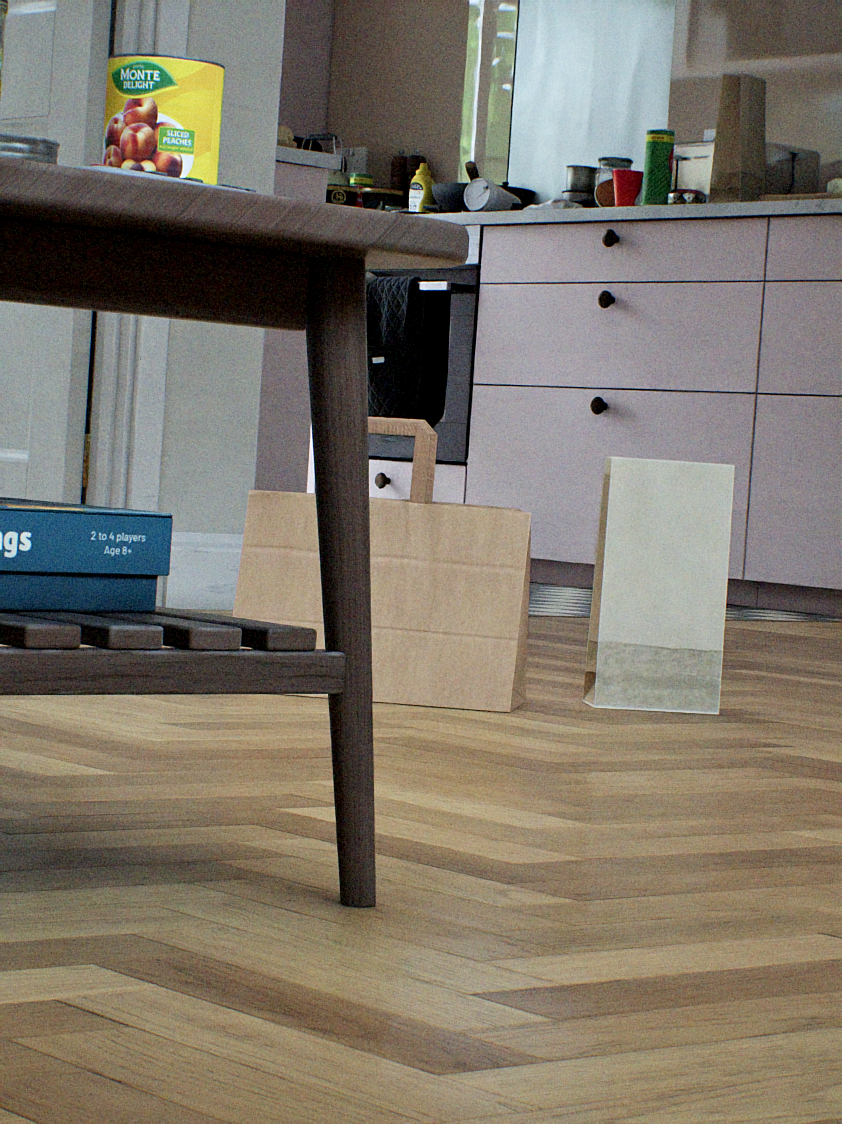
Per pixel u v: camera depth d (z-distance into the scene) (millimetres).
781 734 3098
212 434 4752
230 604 4787
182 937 1566
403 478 7116
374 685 3167
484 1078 1257
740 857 2058
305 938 1590
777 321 6152
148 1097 1178
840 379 6009
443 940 1613
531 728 2971
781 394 6220
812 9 6921
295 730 2782
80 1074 1212
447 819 2164
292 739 2690
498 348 6852
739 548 6221
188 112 1776
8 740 2515
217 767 2413
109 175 1503
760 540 6174
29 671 1560
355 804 1709
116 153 1782
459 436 6948
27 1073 1207
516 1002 1441
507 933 1652
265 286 1680
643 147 7365
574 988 1491
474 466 6908
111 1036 1293
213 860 1867
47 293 1581
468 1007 1419
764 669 4175
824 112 6882
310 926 1632
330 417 1702
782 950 1659
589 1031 1378
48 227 1579
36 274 1576
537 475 6733
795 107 6955
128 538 1712
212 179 1798
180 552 4711
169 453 4698
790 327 6123
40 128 4783
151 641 1613
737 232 6251
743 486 6217
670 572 3290
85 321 4695
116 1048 1268
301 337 5786
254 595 3214
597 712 3224
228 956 1517
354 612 1706
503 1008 1422
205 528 4757
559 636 4659
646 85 7363
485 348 6889
